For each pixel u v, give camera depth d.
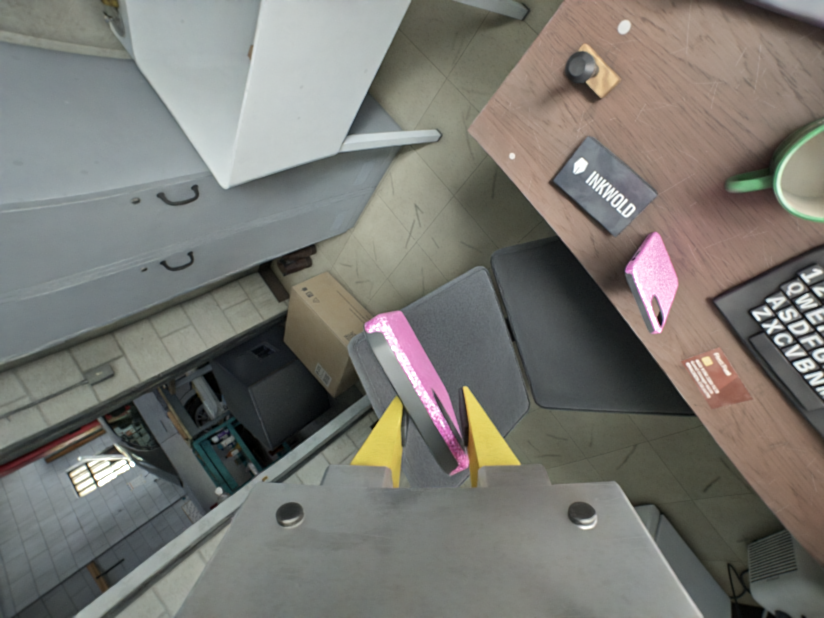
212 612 0.058
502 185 1.333
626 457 1.465
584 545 0.070
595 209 0.473
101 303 1.039
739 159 0.369
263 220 1.301
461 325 0.862
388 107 1.484
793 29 0.314
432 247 1.654
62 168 0.731
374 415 2.534
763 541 1.200
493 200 1.380
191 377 2.734
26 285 0.818
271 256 1.564
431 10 1.202
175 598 1.560
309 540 0.072
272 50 0.599
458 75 1.250
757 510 1.208
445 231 1.575
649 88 0.392
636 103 0.406
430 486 0.778
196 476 4.313
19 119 0.736
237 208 1.139
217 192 1.014
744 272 0.407
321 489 0.087
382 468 0.105
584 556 0.067
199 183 0.937
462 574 0.065
